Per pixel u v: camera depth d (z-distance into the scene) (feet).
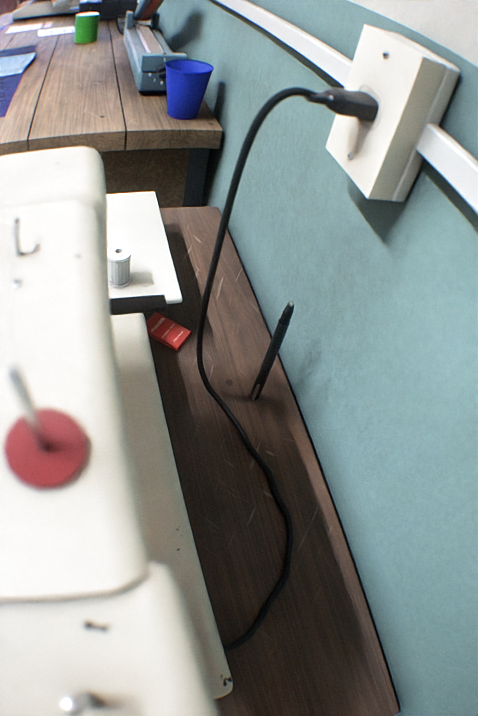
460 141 0.736
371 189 0.894
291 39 1.211
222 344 1.744
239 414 1.569
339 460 1.403
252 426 1.548
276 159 1.594
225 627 1.117
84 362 0.536
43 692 0.308
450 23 0.640
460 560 0.843
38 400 0.492
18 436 0.451
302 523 1.356
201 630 0.926
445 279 0.866
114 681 0.334
